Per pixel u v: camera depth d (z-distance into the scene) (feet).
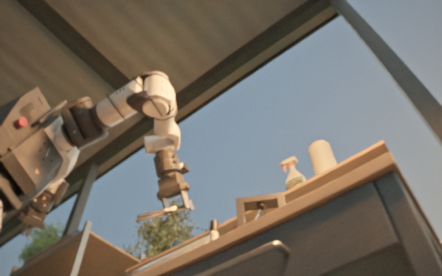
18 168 3.212
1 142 3.144
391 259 1.871
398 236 1.747
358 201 2.002
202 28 10.716
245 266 2.230
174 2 10.192
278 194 3.178
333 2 9.085
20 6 10.044
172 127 3.968
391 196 1.903
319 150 5.538
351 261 1.794
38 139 3.484
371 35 7.118
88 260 7.582
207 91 12.118
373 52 6.737
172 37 10.873
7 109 3.435
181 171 4.466
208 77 11.191
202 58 11.344
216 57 11.333
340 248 1.884
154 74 3.573
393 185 1.938
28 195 3.302
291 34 10.886
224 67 10.923
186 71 11.623
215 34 10.846
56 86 11.836
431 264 1.531
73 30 10.456
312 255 1.970
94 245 7.213
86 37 10.776
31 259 8.122
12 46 10.843
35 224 4.706
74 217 11.215
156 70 11.573
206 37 10.901
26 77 11.573
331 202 2.123
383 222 1.815
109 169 14.117
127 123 12.888
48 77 11.607
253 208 3.224
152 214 3.711
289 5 10.311
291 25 10.110
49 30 9.973
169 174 3.961
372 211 1.901
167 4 10.223
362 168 2.096
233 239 2.413
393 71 6.046
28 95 3.637
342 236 1.924
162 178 3.979
